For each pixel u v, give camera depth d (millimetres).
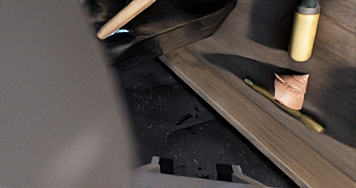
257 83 351
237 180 210
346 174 290
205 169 369
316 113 298
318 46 274
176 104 462
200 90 399
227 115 365
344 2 244
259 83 351
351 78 258
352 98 262
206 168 370
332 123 286
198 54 436
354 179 284
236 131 416
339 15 250
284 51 308
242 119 355
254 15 326
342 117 276
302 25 265
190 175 365
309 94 298
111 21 301
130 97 473
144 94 479
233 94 384
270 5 305
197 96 476
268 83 339
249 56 351
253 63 349
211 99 384
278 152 319
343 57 258
